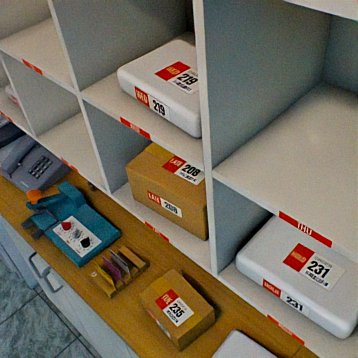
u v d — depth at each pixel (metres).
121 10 0.719
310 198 0.522
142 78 0.664
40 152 1.466
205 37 0.438
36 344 1.976
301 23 0.565
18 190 1.423
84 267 1.185
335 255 0.709
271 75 0.571
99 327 1.335
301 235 0.743
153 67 0.685
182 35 0.846
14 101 1.184
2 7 0.875
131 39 0.764
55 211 1.302
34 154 1.468
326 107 0.645
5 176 1.454
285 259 0.711
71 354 1.928
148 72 0.675
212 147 0.547
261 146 0.596
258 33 0.504
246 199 0.698
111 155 0.866
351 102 0.648
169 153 0.848
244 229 0.751
